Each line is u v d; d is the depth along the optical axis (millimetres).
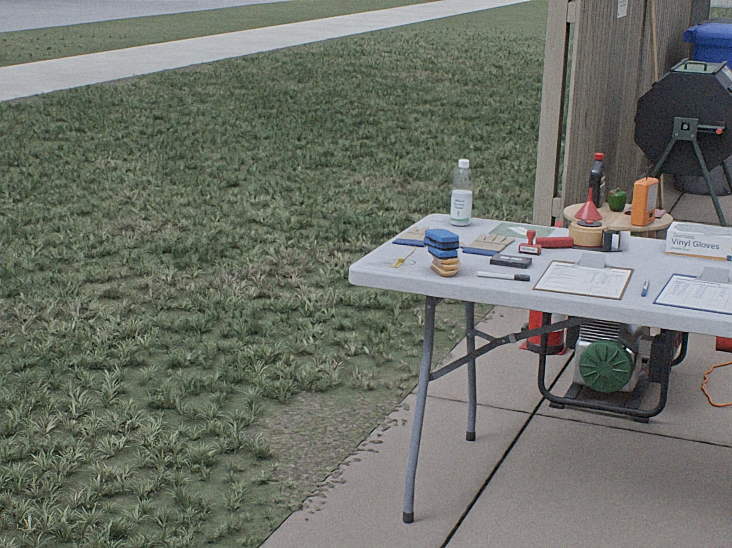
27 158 8357
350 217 7037
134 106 10707
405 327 5226
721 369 4899
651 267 3496
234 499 3617
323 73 13419
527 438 4170
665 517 3645
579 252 3629
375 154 8956
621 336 4488
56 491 3632
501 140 9556
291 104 11210
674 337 4533
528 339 5032
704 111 6324
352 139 9394
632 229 5013
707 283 3341
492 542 3459
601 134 6551
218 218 6967
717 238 3586
